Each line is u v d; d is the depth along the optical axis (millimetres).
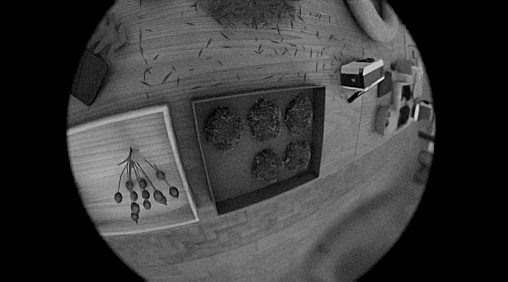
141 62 177
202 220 280
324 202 1881
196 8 183
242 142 264
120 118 156
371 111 406
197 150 241
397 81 455
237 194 289
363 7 242
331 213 2084
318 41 272
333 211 2091
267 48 239
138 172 196
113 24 134
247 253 1604
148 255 1114
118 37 145
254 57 236
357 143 413
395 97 442
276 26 234
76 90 136
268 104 251
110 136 178
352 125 379
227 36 212
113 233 180
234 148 261
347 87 313
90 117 162
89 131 161
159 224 218
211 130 221
